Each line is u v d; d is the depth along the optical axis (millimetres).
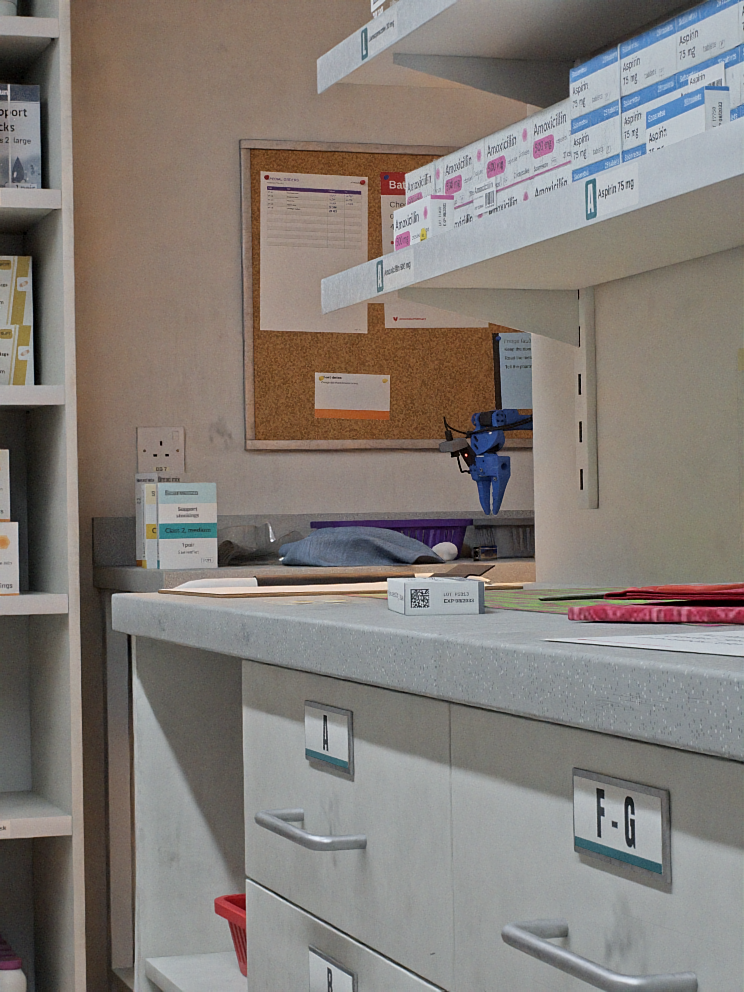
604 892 1179
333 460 4197
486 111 4304
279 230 4160
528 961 1285
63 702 3676
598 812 1177
